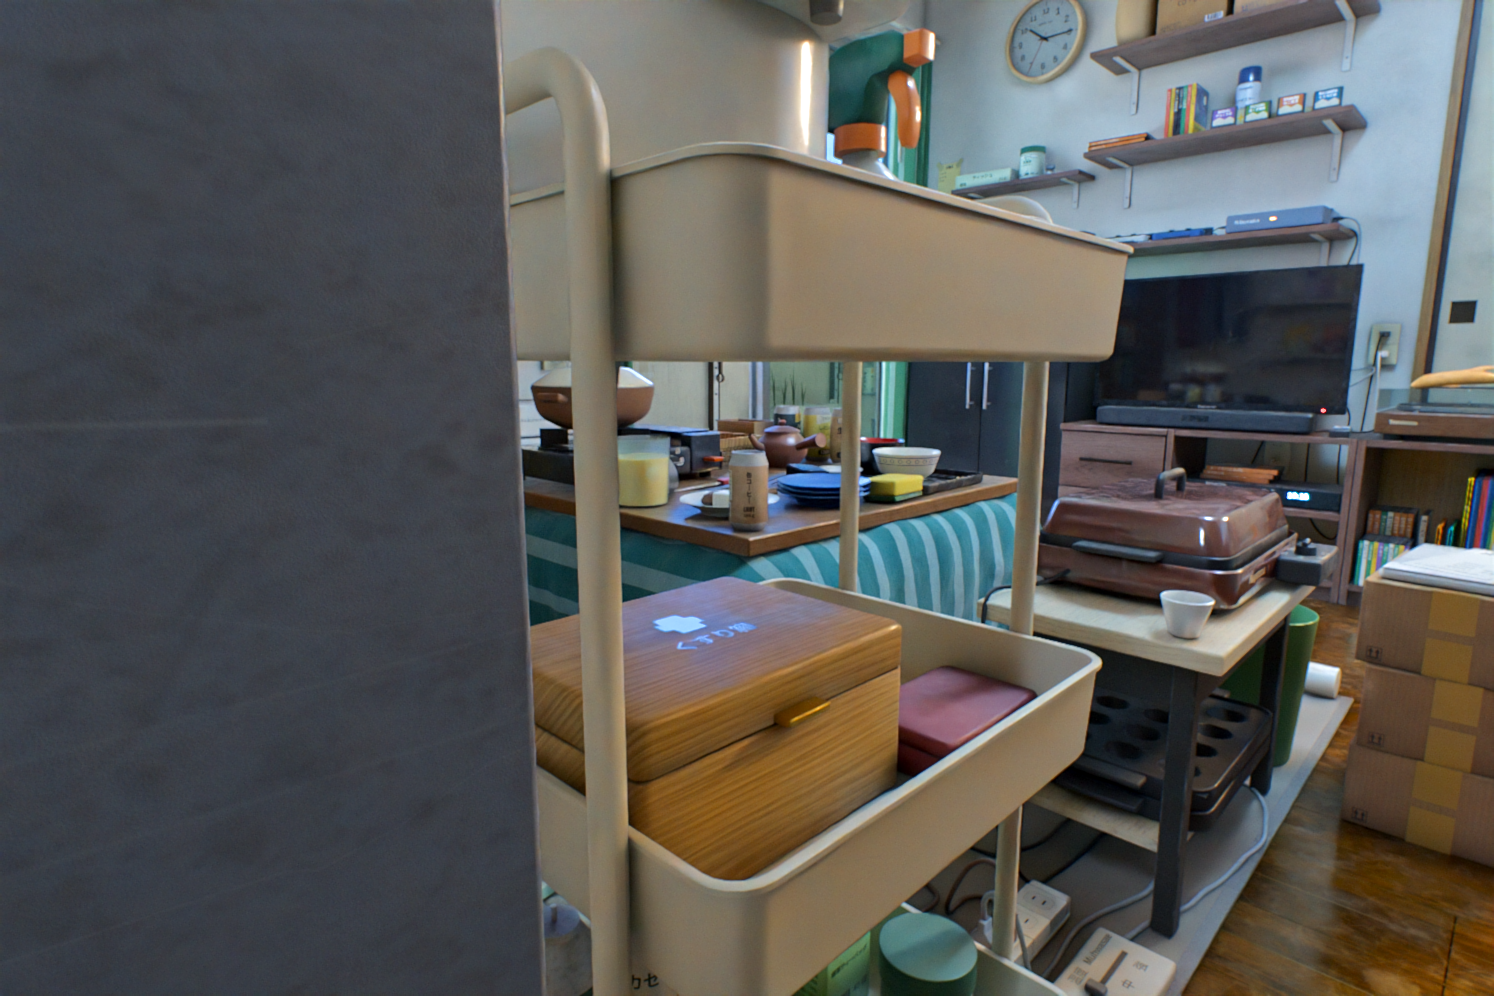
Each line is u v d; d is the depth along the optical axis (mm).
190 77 87
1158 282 2648
